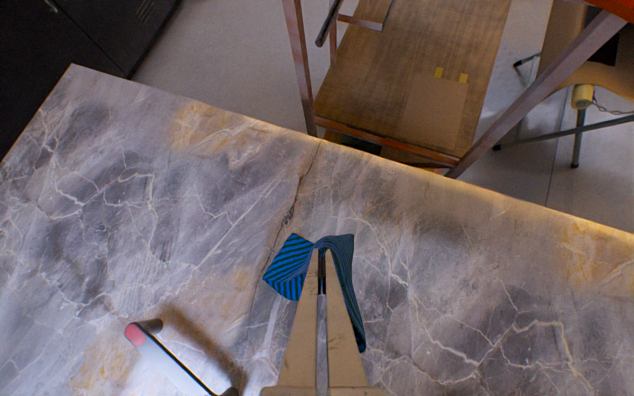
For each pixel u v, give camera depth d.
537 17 1.702
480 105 0.984
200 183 0.555
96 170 0.579
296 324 0.131
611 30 0.431
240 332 0.473
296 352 0.116
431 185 0.521
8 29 1.144
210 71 1.761
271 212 0.528
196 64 1.784
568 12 1.060
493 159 1.472
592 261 0.466
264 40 1.800
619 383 0.416
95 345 0.483
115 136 0.599
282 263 0.485
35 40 1.235
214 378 0.456
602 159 1.431
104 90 0.636
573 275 0.462
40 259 0.534
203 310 0.487
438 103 0.995
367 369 0.444
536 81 0.575
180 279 0.505
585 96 0.879
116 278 0.513
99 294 0.507
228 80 1.732
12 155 0.604
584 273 0.461
